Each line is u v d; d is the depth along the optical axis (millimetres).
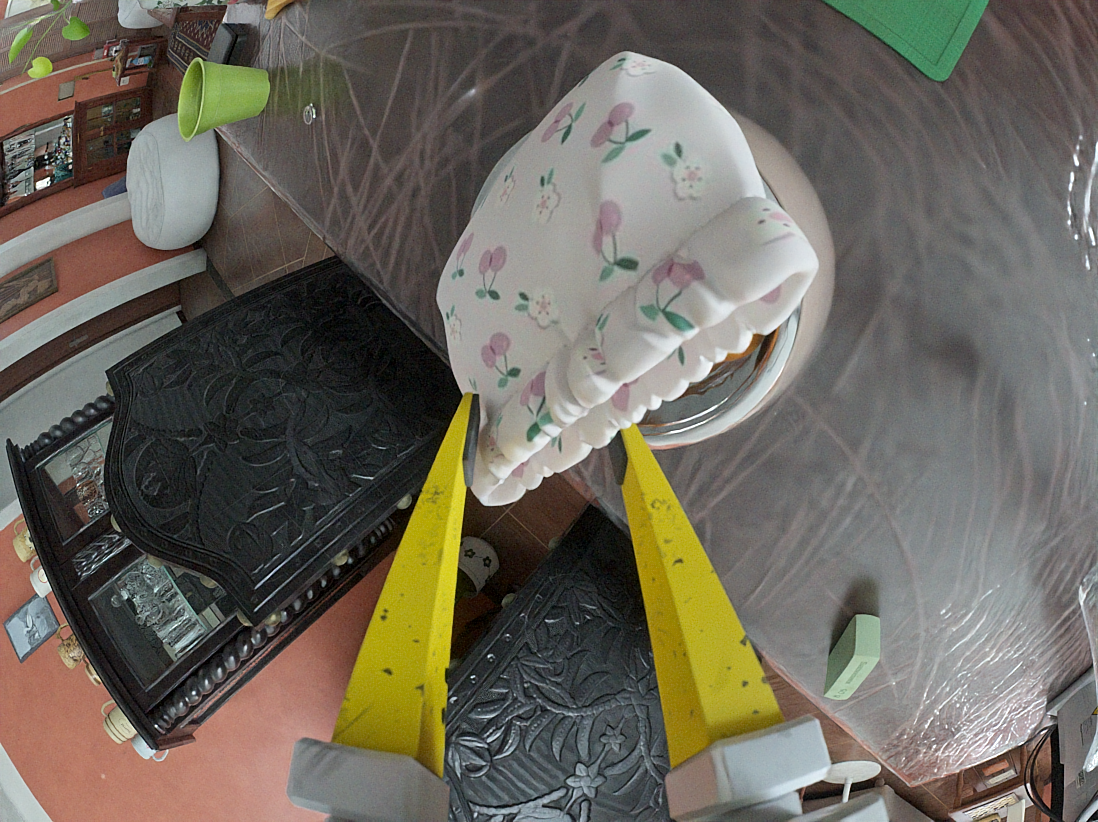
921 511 257
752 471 325
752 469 324
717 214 78
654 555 88
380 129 343
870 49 144
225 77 310
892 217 194
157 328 2668
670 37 206
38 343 1242
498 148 304
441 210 356
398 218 382
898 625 302
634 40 217
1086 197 83
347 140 366
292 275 642
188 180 1588
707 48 199
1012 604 218
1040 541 189
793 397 284
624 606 575
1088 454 141
